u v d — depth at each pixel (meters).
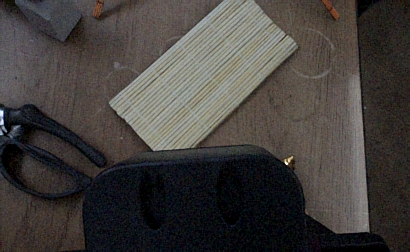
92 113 0.435
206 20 0.467
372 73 1.325
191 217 0.072
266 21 0.478
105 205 0.072
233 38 0.468
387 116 1.295
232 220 0.074
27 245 0.396
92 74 0.445
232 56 0.465
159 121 0.431
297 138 0.458
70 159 0.420
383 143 1.271
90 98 0.438
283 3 0.498
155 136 0.427
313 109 0.469
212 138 0.445
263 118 0.459
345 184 0.453
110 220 0.072
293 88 0.472
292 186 0.071
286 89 0.471
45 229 0.401
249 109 0.459
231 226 0.072
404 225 1.216
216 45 0.463
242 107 0.459
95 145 0.427
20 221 0.400
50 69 0.440
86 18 0.460
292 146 0.455
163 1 0.477
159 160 0.073
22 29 0.447
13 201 0.404
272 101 0.465
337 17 0.503
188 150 0.092
